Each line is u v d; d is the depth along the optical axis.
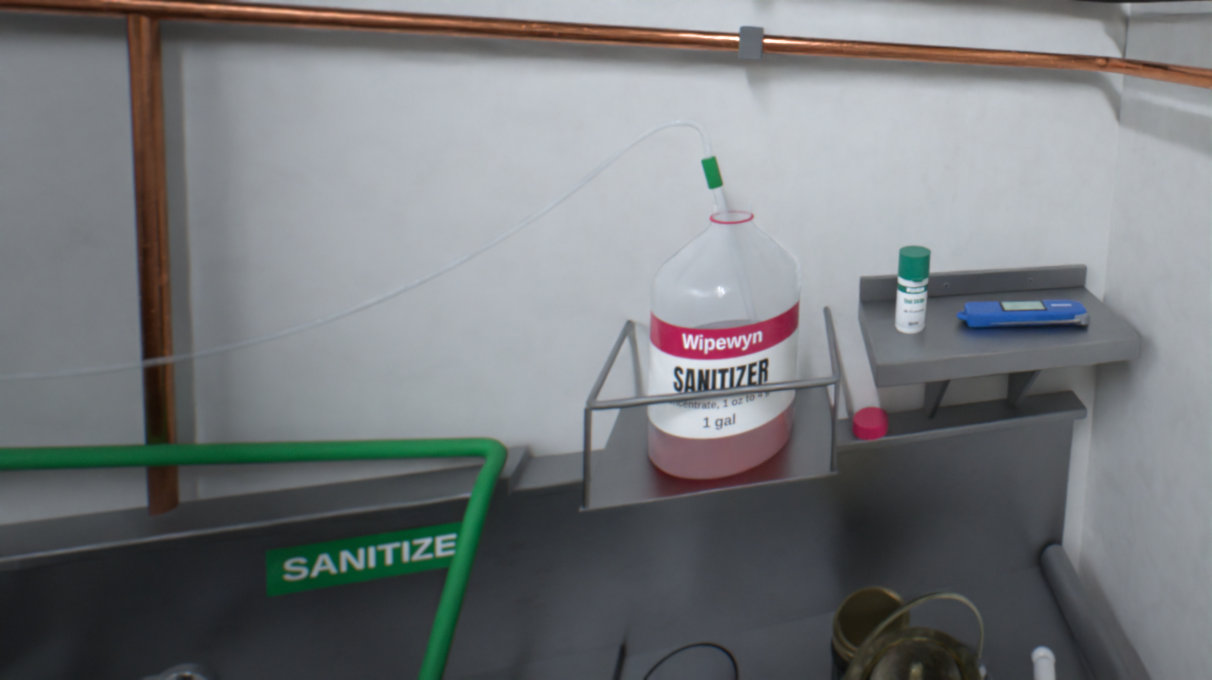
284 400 0.627
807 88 0.754
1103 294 0.915
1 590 0.565
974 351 0.688
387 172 0.634
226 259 0.601
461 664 0.688
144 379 0.566
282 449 0.597
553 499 0.700
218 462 0.580
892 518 0.831
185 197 0.587
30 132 0.551
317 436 0.638
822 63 0.756
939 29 0.797
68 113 0.557
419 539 0.662
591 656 0.721
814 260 0.778
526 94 0.664
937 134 0.811
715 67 0.719
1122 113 0.886
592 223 0.697
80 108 0.559
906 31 0.784
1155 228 0.798
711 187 0.644
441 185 0.649
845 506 0.808
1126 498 0.835
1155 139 0.807
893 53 0.745
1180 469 0.731
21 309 0.561
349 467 0.650
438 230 0.652
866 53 0.735
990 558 0.884
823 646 0.772
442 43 0.637
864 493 0.815
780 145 0.751
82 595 0.583
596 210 0.696
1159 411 0.774
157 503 0.577
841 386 0.806
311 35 0.604
